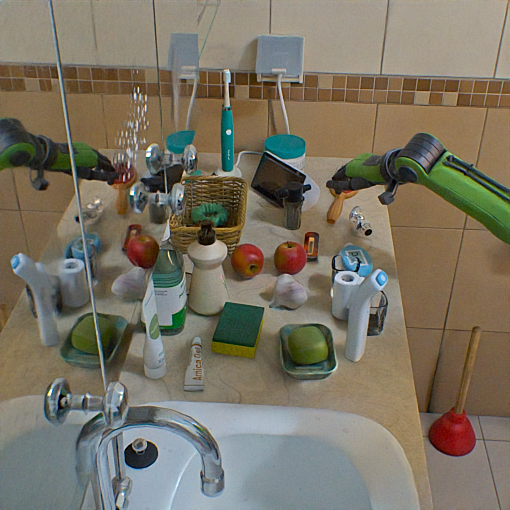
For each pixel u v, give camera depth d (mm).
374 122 1774
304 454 1077
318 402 1147
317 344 1186
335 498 1076
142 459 1015
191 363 1204
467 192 1219
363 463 1023
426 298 2057
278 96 1752
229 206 1608
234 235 1427
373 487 990
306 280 1406
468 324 2099
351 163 1406
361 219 1517
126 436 1058
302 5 1630
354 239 1524
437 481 2092
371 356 1234
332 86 1731
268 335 1275
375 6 1622
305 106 1762
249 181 1721
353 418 1090
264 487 1109
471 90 1715
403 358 1231
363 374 1198
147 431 1066
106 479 820
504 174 1829
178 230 1415
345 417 1092
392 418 1121
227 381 1182
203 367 1202
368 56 1685
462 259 1977
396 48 1671
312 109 1765
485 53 1664
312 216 1596
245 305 1289
